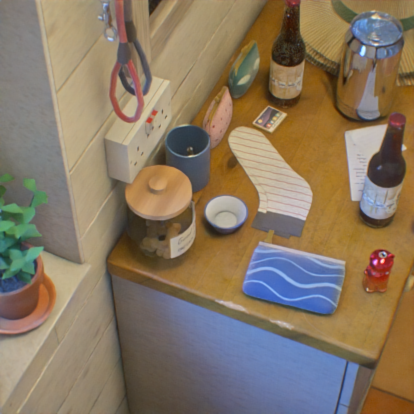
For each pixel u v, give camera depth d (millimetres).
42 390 1481
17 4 1089
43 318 1389
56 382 1528
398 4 1767
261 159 1680
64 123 1245
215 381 1723
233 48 1867
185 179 1471
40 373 1449
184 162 1572
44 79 1169
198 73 1709
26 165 1327
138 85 1255
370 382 2147
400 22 1633
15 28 1121
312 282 1492
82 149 1328
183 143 1640
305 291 1483
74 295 1480
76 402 1655
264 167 1668
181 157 1563
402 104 1774
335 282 1500
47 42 1129
